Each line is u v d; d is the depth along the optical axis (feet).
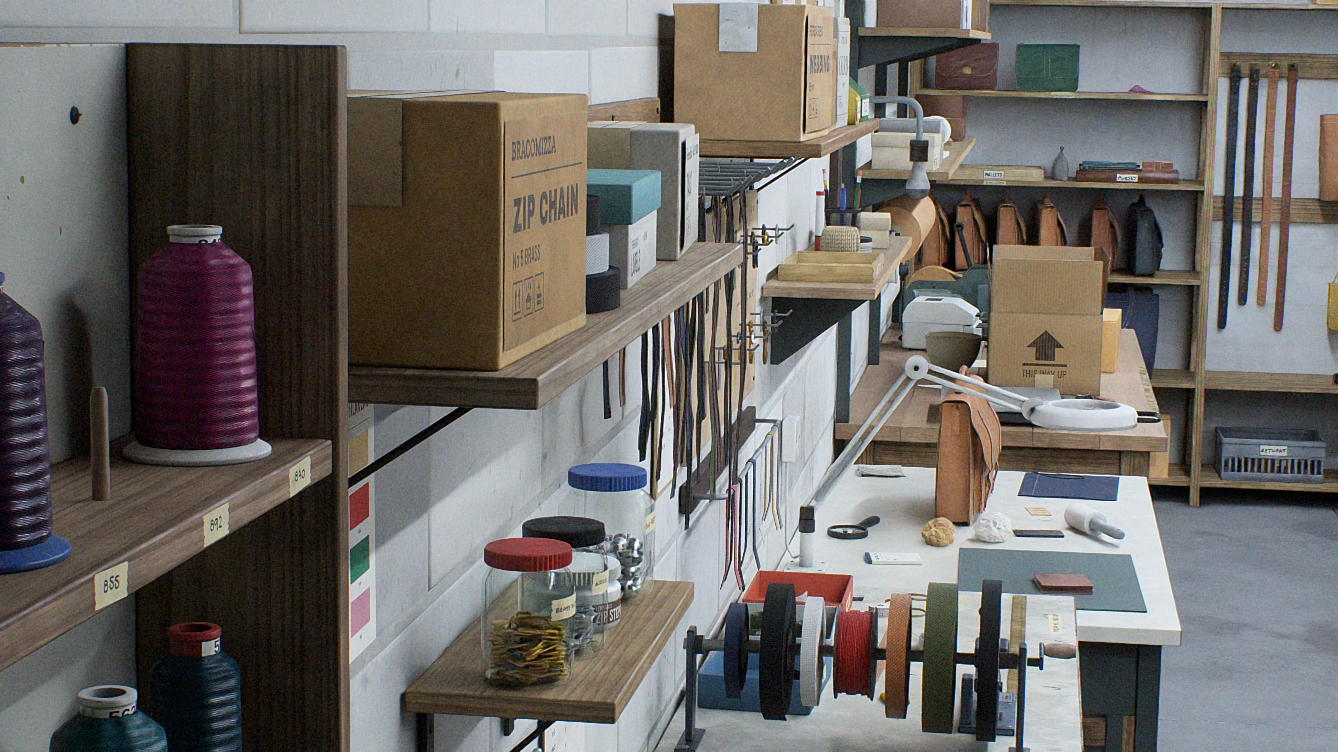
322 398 3.970
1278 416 31.821
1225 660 23.061
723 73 9.648
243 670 4.059
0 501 2.956
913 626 12.428
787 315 12.720
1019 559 15.237
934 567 15.029
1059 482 17.972
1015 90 31.444
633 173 6.189
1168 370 31.776
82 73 3.766
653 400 7.505
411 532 6.121
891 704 9.930
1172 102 31.470
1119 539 15.702
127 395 4.007
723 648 10.207
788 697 10.237
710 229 11.082
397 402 4.303
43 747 3.710
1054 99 31.705
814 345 17.130
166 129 3.947
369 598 5.665
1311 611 25.116
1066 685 11.322
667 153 6.500
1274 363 31.733
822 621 10.226
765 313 12.737
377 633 5.831
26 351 2.970
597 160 6.508
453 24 6.358
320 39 5.204
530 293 4.523
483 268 4.314
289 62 3.899
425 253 4.323
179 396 3.704
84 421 3.828
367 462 5.606
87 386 3.835
